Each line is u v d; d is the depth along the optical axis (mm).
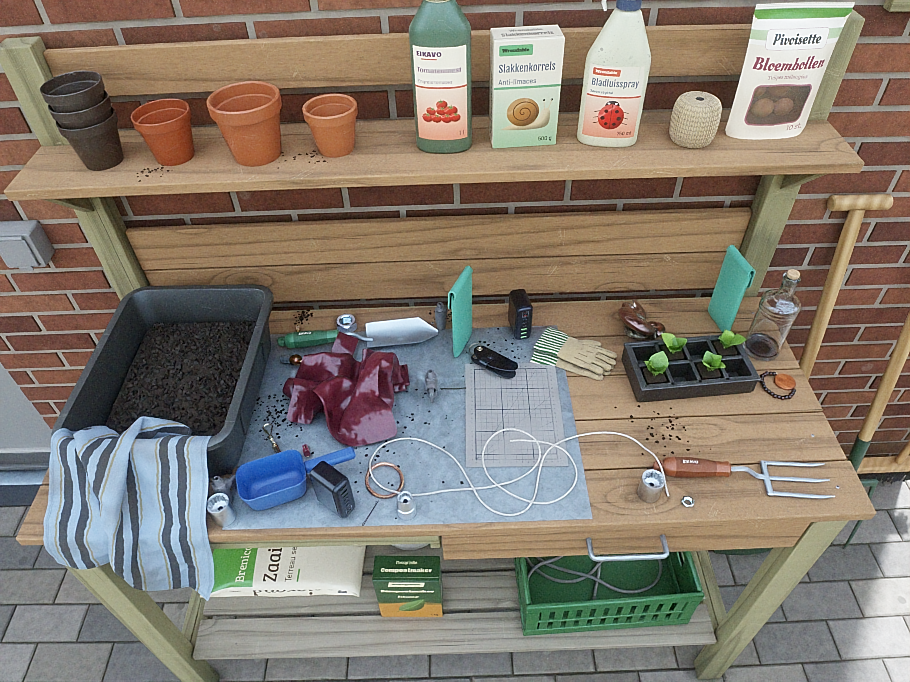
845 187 1301
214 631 1579
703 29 1038
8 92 1124
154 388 1177
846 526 1976
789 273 1164
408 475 1118
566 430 1176
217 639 1566
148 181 1033
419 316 1396
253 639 1564
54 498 1049
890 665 1691
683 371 1244
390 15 1056
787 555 1197
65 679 1718
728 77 1140
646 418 1198
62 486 1045
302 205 1306
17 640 1794
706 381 1193
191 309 1306
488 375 1270
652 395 1204
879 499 2036
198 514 1034
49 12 1032
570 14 1057
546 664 1724
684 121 1032
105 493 1001
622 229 1317
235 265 1362
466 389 1247
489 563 1688
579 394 1235
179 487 1032
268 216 1325
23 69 1033
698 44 1055
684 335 1338
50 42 1066
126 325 1246
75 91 1029
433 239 1325
